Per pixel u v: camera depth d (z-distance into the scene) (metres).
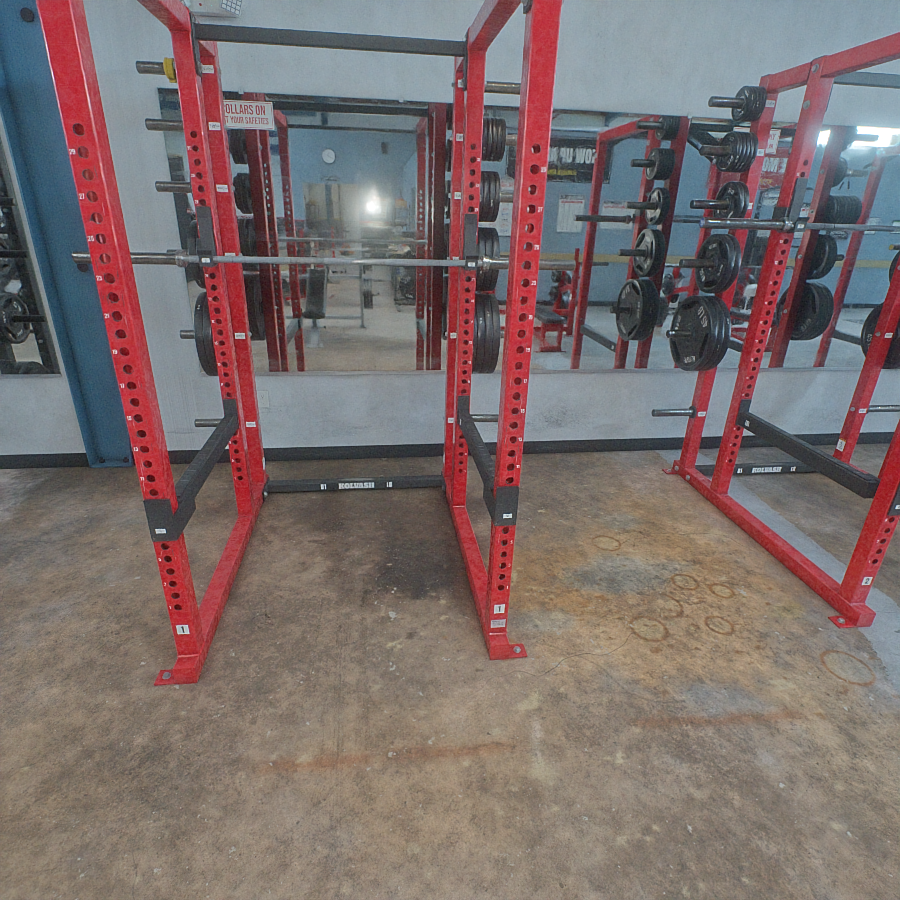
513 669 2.092
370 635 2.240
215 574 2.460
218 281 2.462
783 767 1.742
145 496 1.744
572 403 3.874
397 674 2.055
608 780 1.688
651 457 3.984
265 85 2.907
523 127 1.474
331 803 1.600
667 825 1.566
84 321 3.320
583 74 3.077
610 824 1.565
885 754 1.793
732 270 3.022
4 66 2.792
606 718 1.898
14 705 1.879
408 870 1.442
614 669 2.105
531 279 1.630
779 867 1.470
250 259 2.383
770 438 2.858
